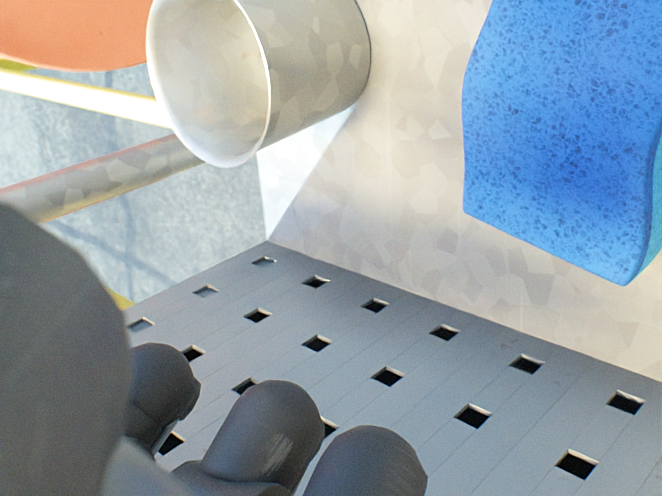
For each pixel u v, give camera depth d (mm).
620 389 257
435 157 300
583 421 243
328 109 301
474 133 250
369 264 349
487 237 294
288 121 281
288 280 355
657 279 249
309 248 377
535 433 240
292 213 378
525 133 236
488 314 306
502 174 247
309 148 353
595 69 213
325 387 272
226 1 316
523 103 233
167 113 312
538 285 284
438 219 309
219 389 276
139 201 2295
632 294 257
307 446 111
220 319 325
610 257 228
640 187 215
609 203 223
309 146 352
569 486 217
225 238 2015
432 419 250
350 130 329
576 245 235
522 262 286
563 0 213
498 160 246
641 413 245
